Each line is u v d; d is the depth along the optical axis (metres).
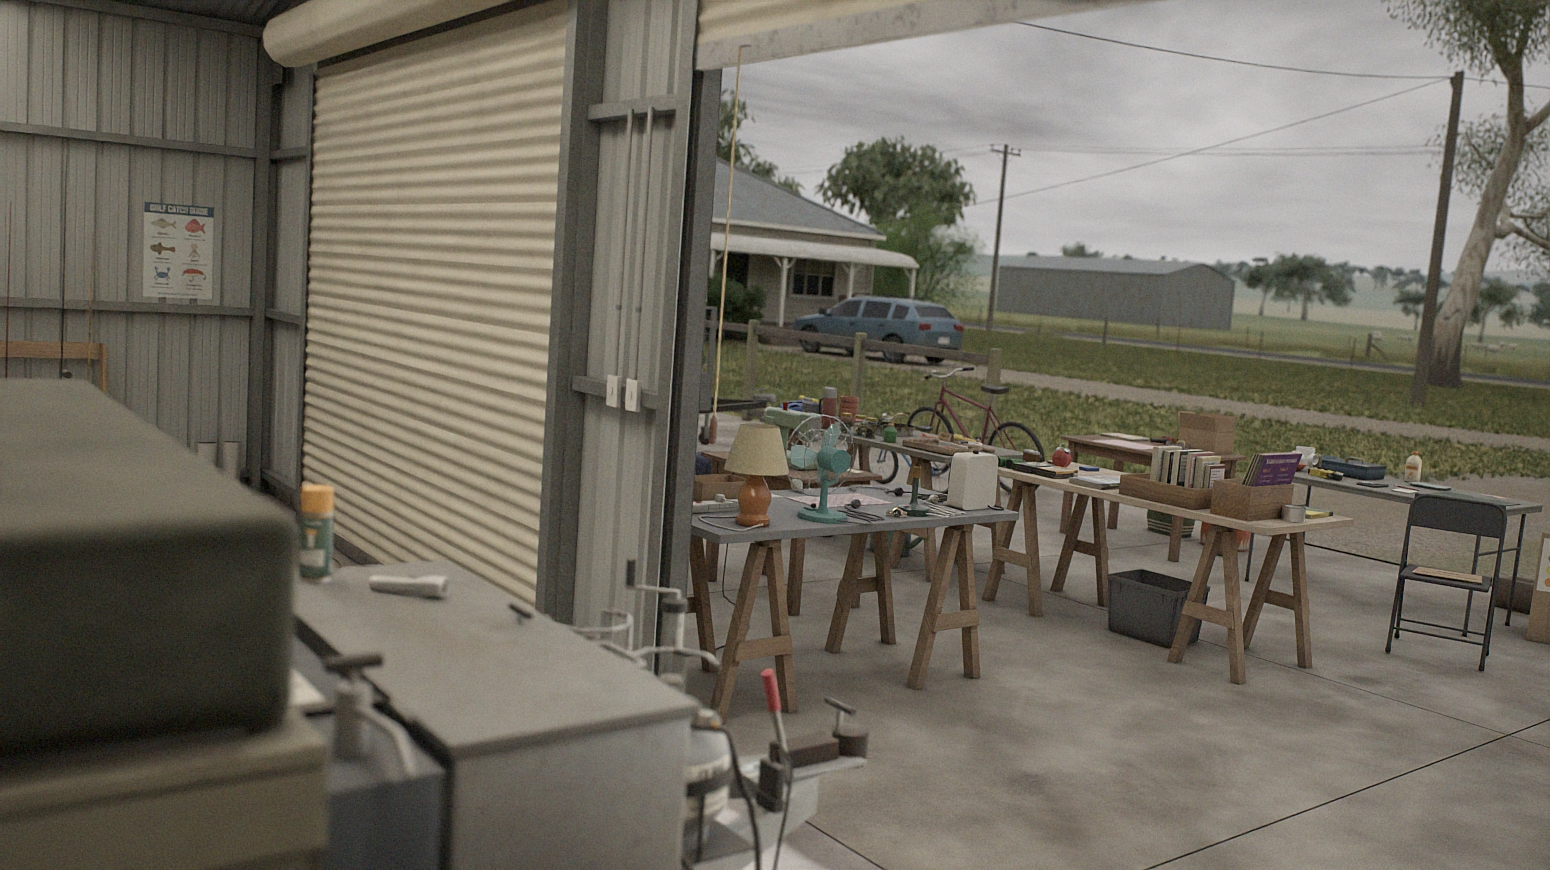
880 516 5.144
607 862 2.022
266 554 1.433
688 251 4.246
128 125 7.799
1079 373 30.820
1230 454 8.848
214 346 8.292
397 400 6.370
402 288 6.257
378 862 1.708
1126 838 4.019
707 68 4.081
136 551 1.345
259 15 8.022
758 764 2.878
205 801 1.389
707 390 11.367
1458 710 5.631
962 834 3.963
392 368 6.425
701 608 5.345
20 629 1.284
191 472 1.639
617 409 4.787
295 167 8.031
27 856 1.286
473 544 5.636
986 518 5.408
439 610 2.505
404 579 2.595
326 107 7.183
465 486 5.710
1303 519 5.826
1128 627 6.500
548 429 4.972
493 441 5.426
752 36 3.873
